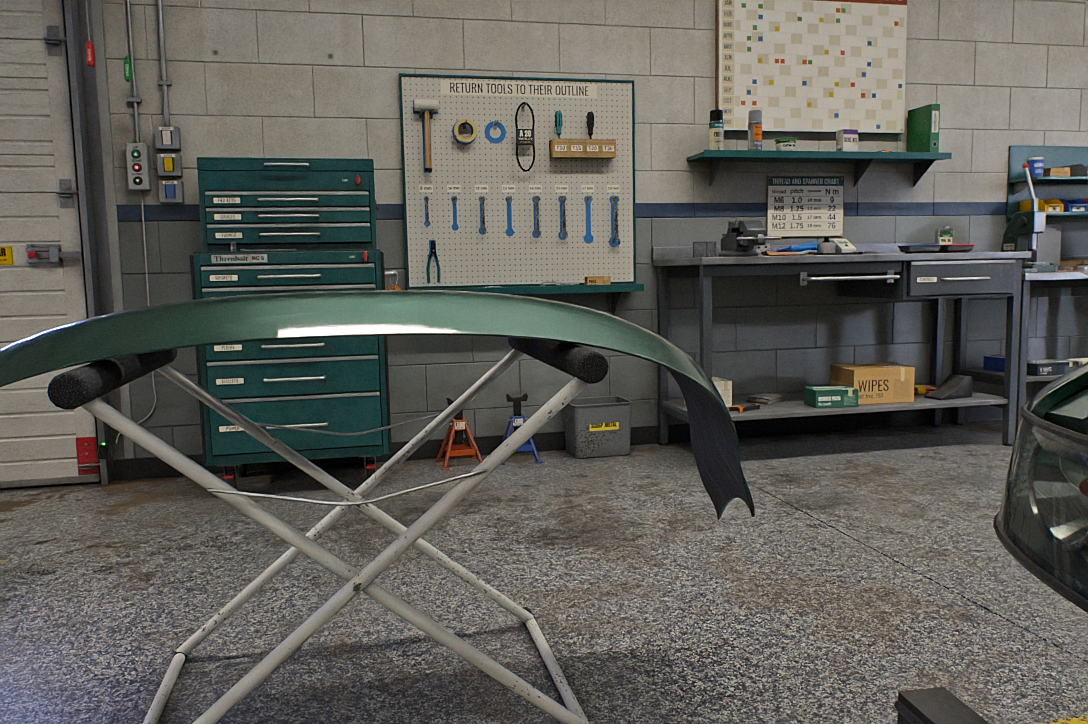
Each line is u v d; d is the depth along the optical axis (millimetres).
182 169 3556
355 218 3382
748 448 3997
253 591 1909
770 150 3916
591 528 2814
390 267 3792
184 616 2154
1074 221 4543
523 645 1947
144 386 3617
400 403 3863
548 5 3828
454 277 3836
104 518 3050
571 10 3853
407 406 3871
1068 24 4427
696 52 4002
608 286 3842
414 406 3878
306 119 3651
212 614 2163
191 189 3579
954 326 4460
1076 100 4485
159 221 3568
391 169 3753
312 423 3279
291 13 3596
